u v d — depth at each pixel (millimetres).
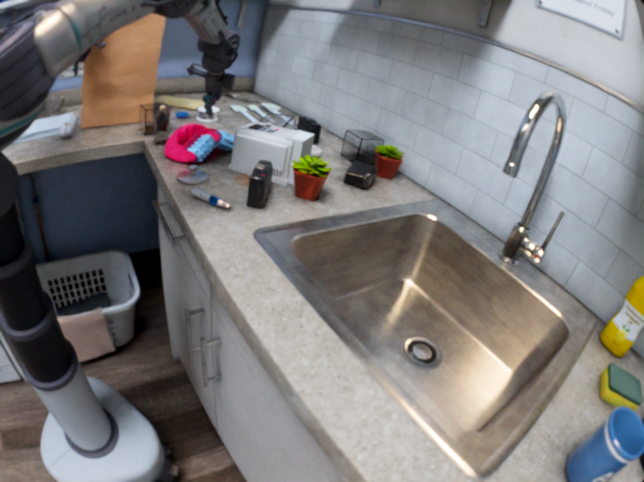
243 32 1414
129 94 928
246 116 1184
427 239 811
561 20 511
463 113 789
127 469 712
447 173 868
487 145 756
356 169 855
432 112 863
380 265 807
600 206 553
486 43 681
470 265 728
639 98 422
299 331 441
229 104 1322
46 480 712
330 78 1153
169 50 1274
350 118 1116
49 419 730
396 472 296
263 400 571
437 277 802
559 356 466
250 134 751
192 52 1340
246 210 660
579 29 484
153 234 1728
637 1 215
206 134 803
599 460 238
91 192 1402
